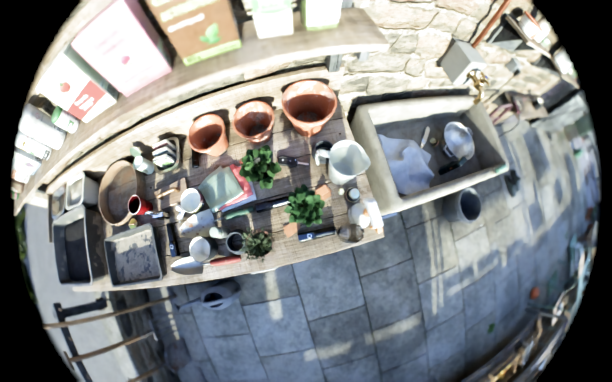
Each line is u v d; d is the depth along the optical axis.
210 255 0.630
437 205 1.641
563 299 0.920
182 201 0.696
